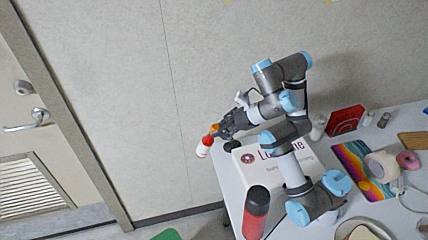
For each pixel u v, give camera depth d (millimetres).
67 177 1394
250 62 1067
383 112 1387
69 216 1633
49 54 865
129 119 1125
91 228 1781
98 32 853
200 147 1016
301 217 844
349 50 1142
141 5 827
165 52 954
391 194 1075
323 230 991
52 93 947
